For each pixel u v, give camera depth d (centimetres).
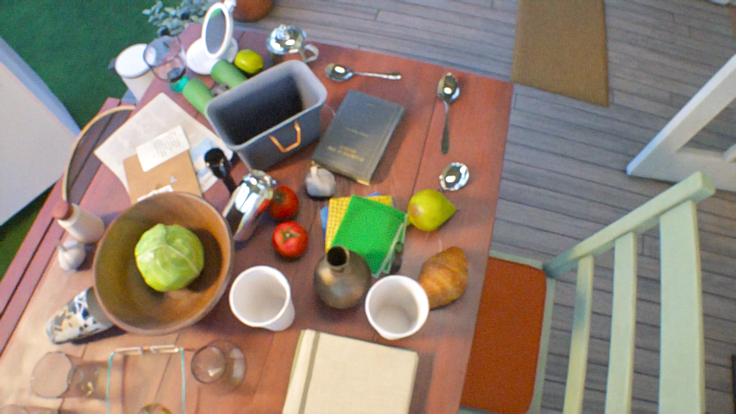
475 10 212.8
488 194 85.6
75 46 206.2
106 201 85.0
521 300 101.0
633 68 198.2
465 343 73.7
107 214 83.8
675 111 187.5
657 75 196.8
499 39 204.1
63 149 153.9
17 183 147.1
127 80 164.0
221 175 74.0
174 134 91.4
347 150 87.0
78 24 213.5
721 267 155.2
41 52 205.2
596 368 140.5
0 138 131.5
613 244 84.0
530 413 93.7
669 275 63.5
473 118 93.3
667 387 56.6
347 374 69.4
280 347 73.4
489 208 84.4
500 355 95.8
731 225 162.8
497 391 92.8
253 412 68.7
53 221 116.0
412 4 214.2
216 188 86.2
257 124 88.1
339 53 101.2
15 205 152.2
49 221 114.8
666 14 216.4
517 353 96.1
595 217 164.5
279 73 81.9
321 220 83.3
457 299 76.9
